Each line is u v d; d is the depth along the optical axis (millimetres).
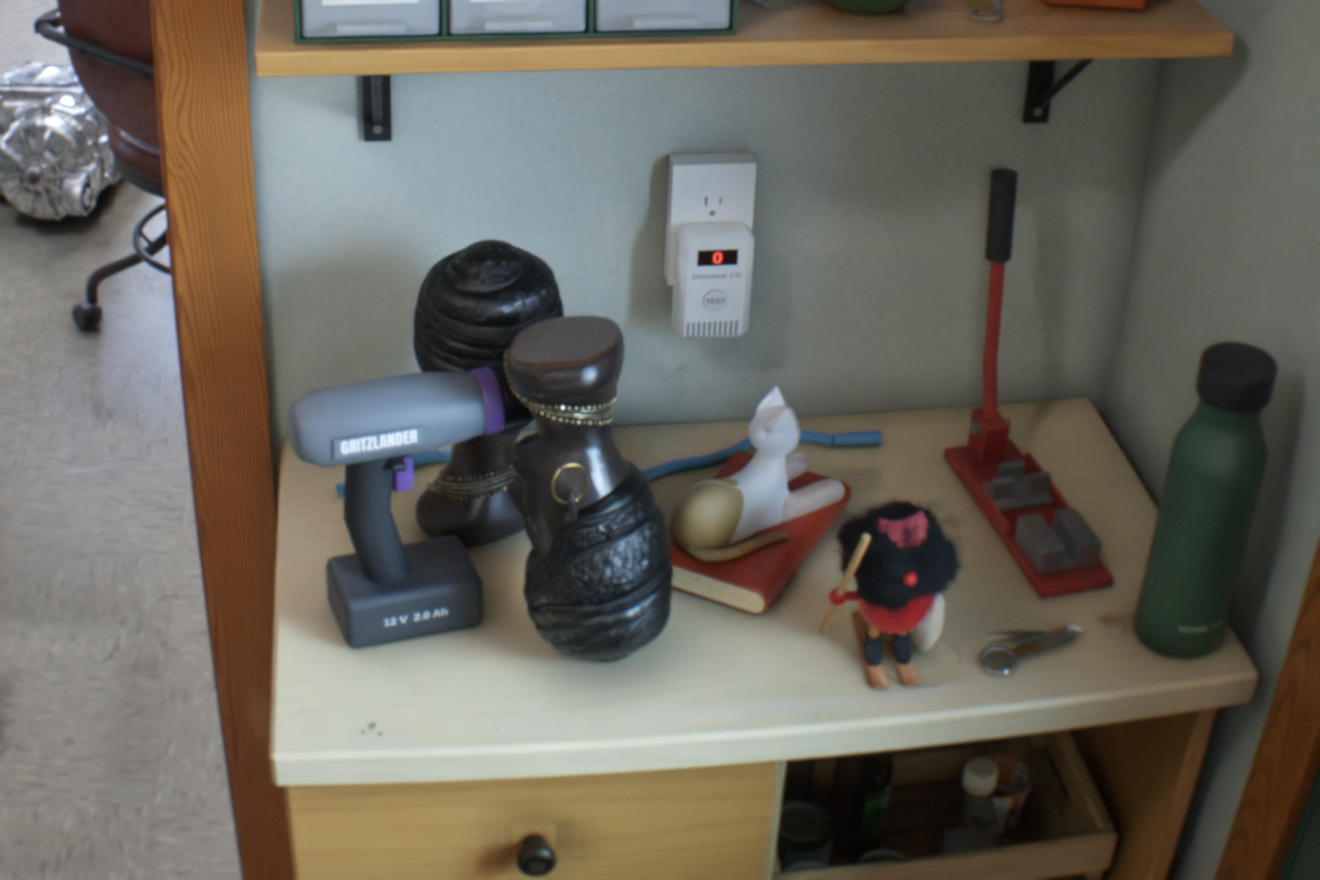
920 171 1696
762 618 1488
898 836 1859
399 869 1409
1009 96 1677
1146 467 1713
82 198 3840
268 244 1653
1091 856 1612
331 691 1390
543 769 1348
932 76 1661
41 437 3284
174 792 2456
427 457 1685
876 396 1785
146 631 2790
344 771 1329
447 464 1599
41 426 3318
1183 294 1633
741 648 1452
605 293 1708
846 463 1702
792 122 1663
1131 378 1755
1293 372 1413
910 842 1850
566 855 1421
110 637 2770
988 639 1459
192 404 1688
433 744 1338
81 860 2314
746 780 1408
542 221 1673
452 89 1616
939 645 1453
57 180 3936
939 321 1761
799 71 1645
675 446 1727
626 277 1704
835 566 1555
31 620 2794
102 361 3543
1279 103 1439
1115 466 1692
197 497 1728
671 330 1731
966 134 1687
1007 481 1614
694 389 1758
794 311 1738
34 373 3489
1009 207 1630
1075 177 1718
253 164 1609
